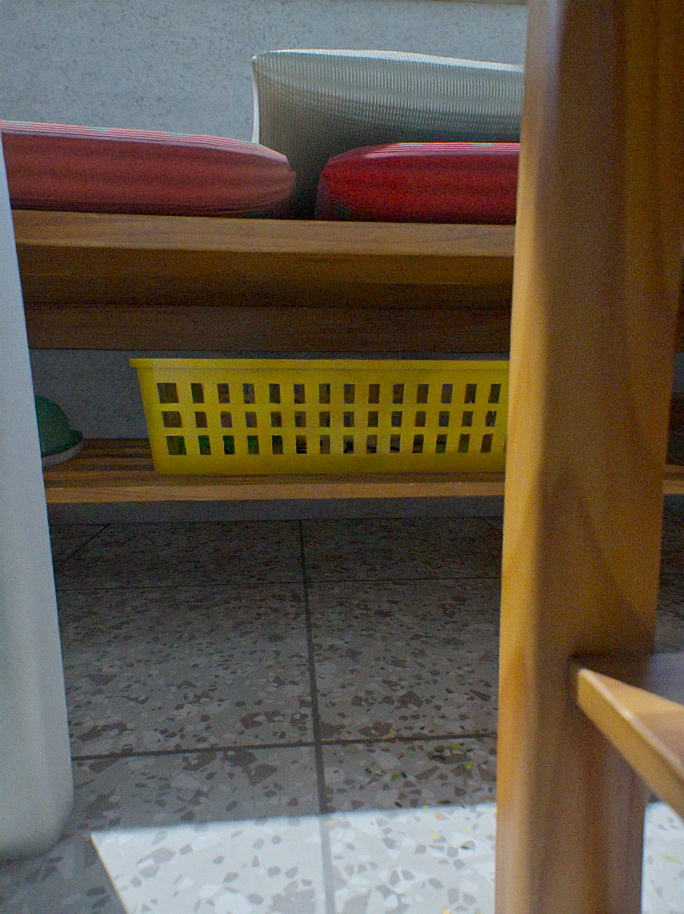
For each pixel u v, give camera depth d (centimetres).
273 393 82.9
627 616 21.2
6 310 27.5
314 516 98.4
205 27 88.1
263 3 88.4
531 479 21.8
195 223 47.7
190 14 87.8
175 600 63.1
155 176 47.5
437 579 69.7
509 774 24.4
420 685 46.1
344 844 30.8
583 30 18.6
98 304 85.3
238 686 45.9
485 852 30.4
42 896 28.1
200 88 89.0
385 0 89.8
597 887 22.3
